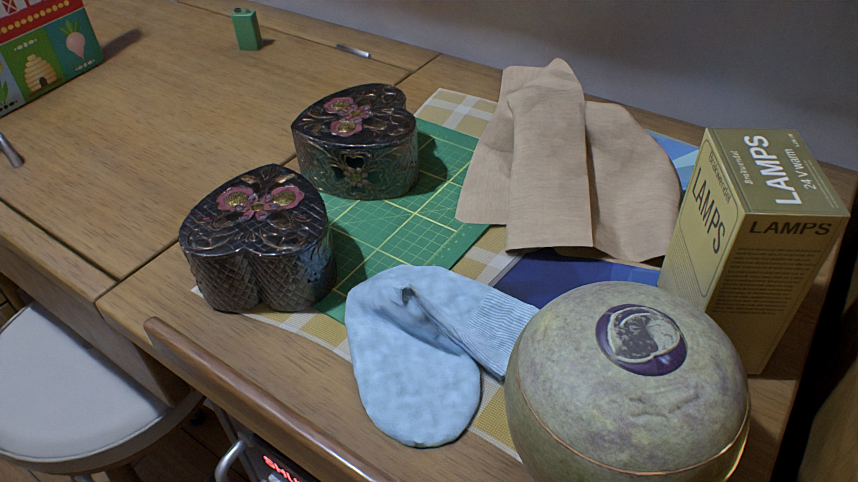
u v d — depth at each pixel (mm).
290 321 425
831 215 285
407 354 391
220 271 402
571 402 259
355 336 401
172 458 1175
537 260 454
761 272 314
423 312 371
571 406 258
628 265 446
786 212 288
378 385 372
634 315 272
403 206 506
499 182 500
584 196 457
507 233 463
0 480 1153
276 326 423
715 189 326
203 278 412
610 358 262
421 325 376
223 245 399
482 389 378
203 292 429
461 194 511
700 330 274
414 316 372
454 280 434
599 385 257
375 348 394
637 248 450
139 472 1156
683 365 260
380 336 400
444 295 425
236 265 402
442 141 573
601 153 481
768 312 334
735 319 340
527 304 414
